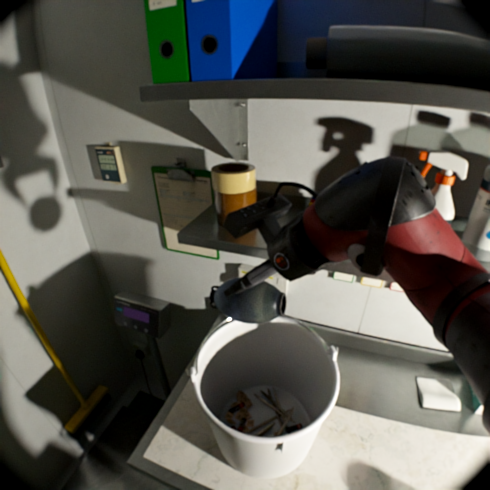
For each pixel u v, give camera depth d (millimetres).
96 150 967
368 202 269
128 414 1567
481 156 600
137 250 1184
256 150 795
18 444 1018
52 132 1024
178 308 1277
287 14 605
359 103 647
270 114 734
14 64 821
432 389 804
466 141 598
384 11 536
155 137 890
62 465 1261
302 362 733
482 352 187
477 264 275
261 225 422
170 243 1077
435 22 508
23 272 1008
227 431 484
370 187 268
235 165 740
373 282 851
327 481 621
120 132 927
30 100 913
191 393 842
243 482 629
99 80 858
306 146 742
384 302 884
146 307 1123
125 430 1483
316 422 488
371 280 850
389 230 273
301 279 956
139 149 934
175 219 1009
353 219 283
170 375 1621
